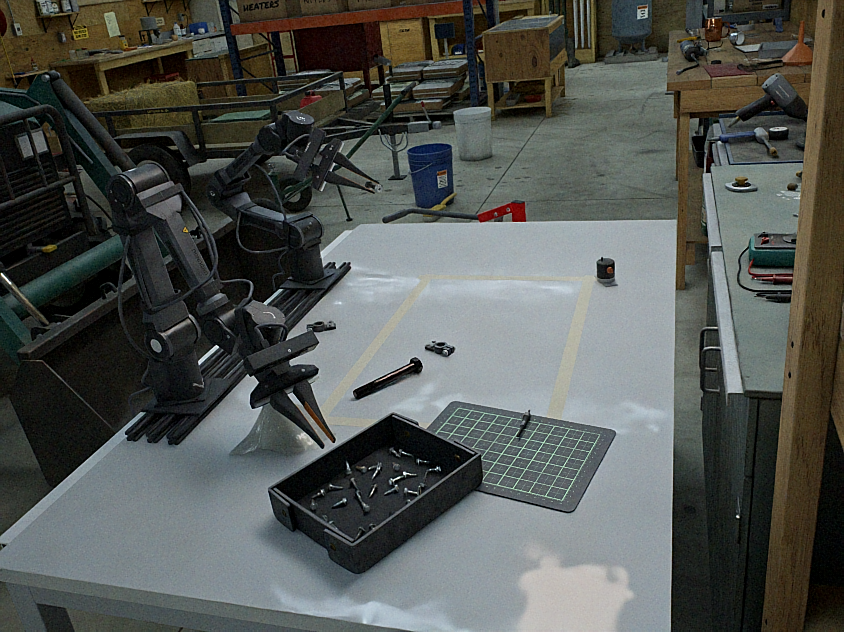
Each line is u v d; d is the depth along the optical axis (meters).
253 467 1.280
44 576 1.096
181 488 1.248
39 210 2.999
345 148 7.170
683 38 4.271
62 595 1.120
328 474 1.209
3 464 2.787
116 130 5.677
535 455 1.220
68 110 3.212
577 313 1.680
